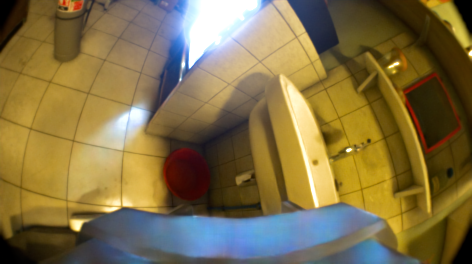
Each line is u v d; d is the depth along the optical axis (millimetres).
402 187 279
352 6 480
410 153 264
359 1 442
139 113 835
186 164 961
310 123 499
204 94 600
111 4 801
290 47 424
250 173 480
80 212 380
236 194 815
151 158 798
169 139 940
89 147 535
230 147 928
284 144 264
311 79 586
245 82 568
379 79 360
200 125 845
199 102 645
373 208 343
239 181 503
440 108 172
